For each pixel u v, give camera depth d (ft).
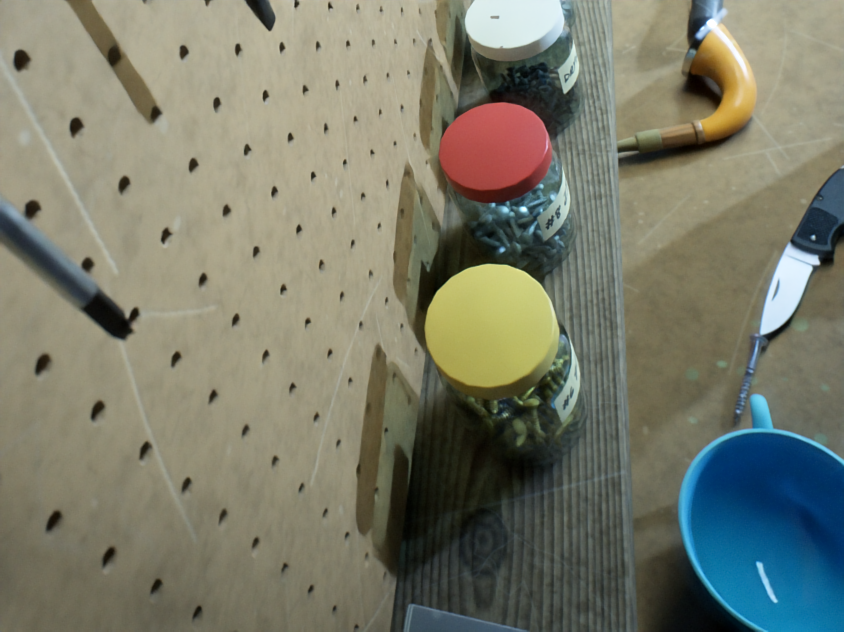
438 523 1.308
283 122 1.088
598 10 1.995
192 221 0.869
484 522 1.288
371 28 1.438
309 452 1.049
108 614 0.690
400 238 1.451
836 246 2.050
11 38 0.665
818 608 1.549
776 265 2.064
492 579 1.231
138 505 0.740
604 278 1.509
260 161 1.019
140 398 0.760
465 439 1.386
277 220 1.042
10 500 0.611
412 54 1.637
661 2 2.820
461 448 1.378
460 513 1.308
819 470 1.616
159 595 0.756
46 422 0.652
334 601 1.065
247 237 0.969
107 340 0.728
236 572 0.869
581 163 1.701
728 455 1.664
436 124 1.734
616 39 2.767
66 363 0.679
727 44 2.420
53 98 0.701
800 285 1.989
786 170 2.236
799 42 2.520
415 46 1.666
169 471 0.786
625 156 2.431
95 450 0.698
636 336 2.051
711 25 2.436
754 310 2.004
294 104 1.125
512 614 1.192
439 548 1.283
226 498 0.868
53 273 0.521
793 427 1.803
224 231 0.925
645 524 1.764
